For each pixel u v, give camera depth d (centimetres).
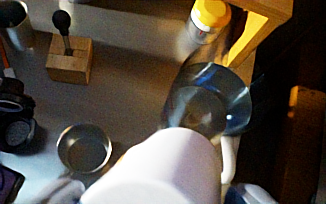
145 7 45.4
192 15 41.3
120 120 39.6
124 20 44.1
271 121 72.8
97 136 36.8
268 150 70.4
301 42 48.5
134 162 8.3
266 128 72.0
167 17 45.4
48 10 42.7
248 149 69.7
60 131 38.0
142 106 40.7
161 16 45.3
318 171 42.1
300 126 43.7
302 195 40.6
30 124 34.3
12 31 35.0
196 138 12.1
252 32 36.5
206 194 7.5
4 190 32.4
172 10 46.0
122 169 7.9
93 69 41.1
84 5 43.9
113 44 42.7
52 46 36.4
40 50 40.7
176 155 8.9
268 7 29.5
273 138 71.5
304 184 41.1
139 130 39.6
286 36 62.2
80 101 39.5
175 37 44.6
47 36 41.5
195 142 11.4
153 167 7.6
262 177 63.9
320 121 44.5
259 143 70.6
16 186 35.3
